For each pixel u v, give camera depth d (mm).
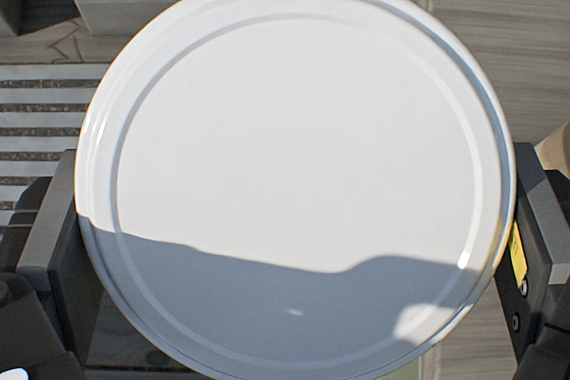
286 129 122
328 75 119
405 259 127
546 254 115
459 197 125
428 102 120
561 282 115
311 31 117
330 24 117
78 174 124
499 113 122
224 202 125
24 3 1147
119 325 1095
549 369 89
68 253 121
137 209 125
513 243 129
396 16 116
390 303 129
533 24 346
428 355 334
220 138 122
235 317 130
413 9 118
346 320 130
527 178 132
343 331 131
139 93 119
